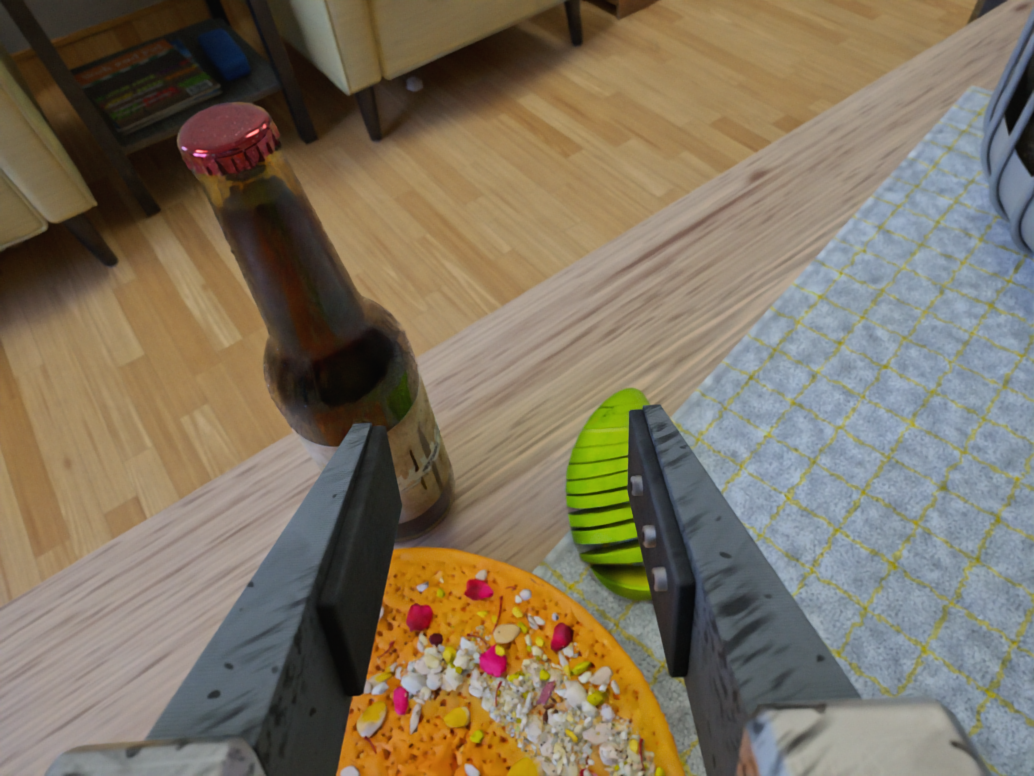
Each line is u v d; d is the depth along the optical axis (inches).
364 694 11.23
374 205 53.90
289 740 2.33
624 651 11.19
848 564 13.07
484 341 17.27
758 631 2.31
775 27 65.47
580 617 11.57
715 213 19.50
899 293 17.01
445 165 56.34
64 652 13.33
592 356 16.73
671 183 52.87
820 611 12.59
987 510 13.52
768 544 13.41
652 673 12.16
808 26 65.12
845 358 15.95
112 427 42.68
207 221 54.18
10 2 41.56
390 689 11.23
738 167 20.65
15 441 42.57
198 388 44.05
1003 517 13.41
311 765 2.52
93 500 39.63
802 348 16.21
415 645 11.58
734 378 15.84
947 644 12.11
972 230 18.12
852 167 20.26
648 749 10.38
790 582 12.94
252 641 2.42
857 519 13.59
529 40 67.45
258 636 2.44
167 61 57.11
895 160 20.30
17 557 37.82
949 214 18.55
